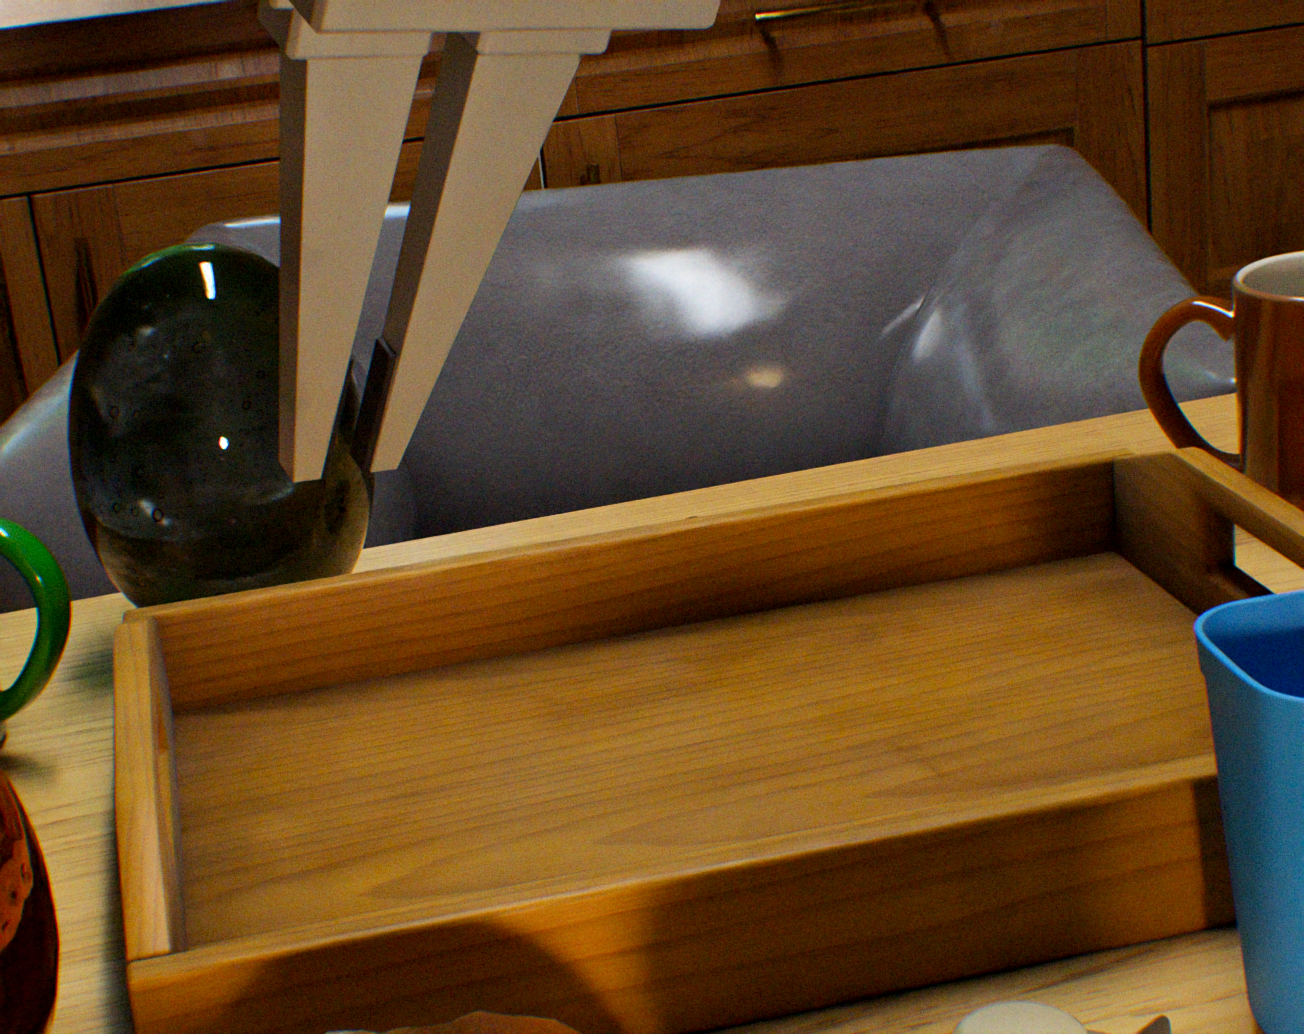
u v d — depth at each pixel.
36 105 1.983
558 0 0.429
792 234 1.726
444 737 0.743
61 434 1.296
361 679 0.796
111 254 2.035
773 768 0.698
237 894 0.654
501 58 0.461
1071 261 1.458
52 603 0.751
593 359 1.695
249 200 2.054
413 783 0.713
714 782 0.693
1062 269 1.455
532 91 0.471
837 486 0.972
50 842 0.718
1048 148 1.781
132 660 0.687
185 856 0.680
